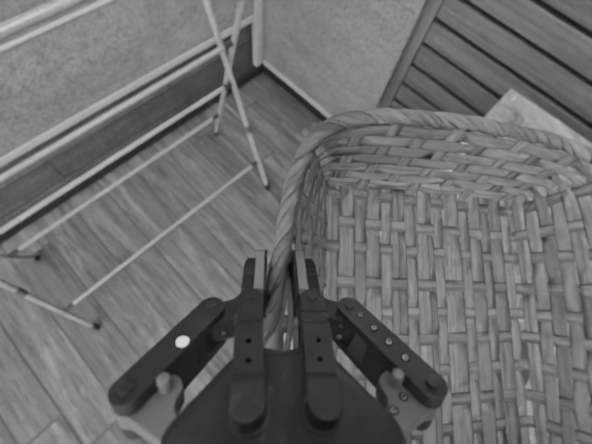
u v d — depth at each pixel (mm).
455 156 266
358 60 1206
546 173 285
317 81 1454
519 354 309
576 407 274
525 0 756
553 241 300
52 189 1296
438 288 300
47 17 465
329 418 101
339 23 1159
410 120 218
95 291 1260
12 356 1151
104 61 1055
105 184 1436
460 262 310
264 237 1407
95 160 1353
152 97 1339
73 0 474
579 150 250
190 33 1221
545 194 568
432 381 121
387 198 303
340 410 104
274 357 129
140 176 1466
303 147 197
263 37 1528
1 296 1223
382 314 283
